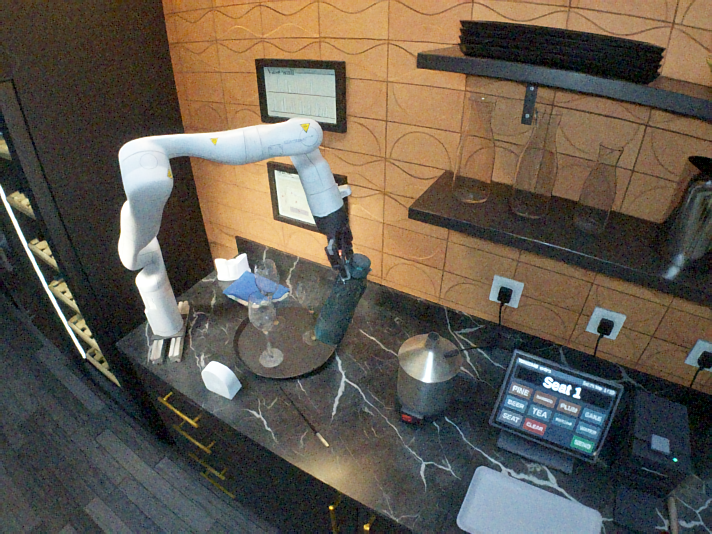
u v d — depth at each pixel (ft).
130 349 3.804
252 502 4.569
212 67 3.914
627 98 1.689
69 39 3.084
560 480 2.674
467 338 3.947
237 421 3.170
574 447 2.629
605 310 3.062
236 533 4.921
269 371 3.600
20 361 7.299
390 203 3.693
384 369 3.641
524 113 2.660
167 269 5.039
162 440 6.074
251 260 5.116
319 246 4.464
